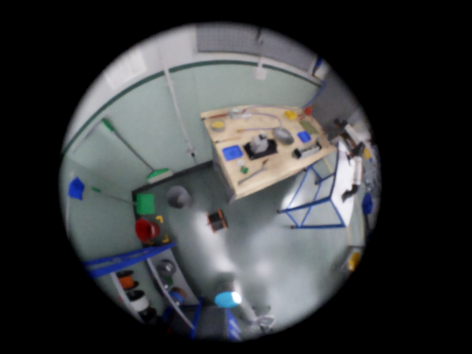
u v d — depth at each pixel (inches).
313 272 34.29
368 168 51.15
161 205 50.67
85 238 10.86
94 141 14.37
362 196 49.38
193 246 44.55
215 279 38.49
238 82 19.80
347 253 32.59
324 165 60.08
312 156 22.09
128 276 13.68
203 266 41.08
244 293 34.66
